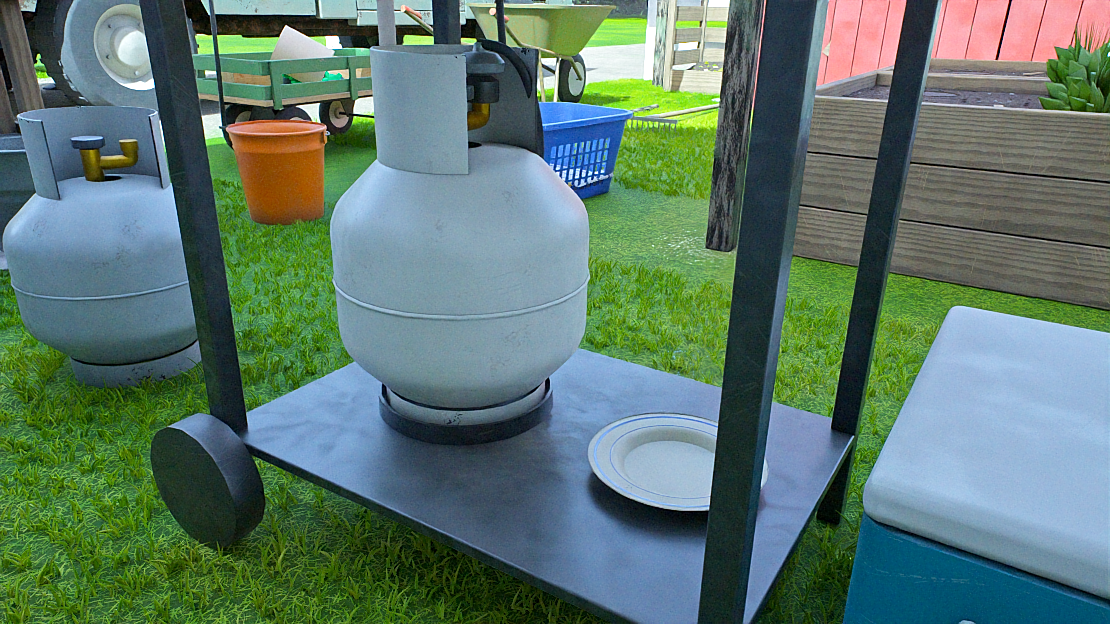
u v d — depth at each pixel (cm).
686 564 73.4
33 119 127.0
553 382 107.9
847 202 198.9
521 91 94.0
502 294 82.0
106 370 131.9
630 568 72.7
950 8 423.7
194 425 90.7
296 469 87.7
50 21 363.0
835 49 459.8
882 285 89.2
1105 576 47.2
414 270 80.2
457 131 80.5
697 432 93.0
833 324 165.6
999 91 253.4
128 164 130.9
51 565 89.3
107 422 121.2
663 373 111.3
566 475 86.7
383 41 269.4
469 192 81.4
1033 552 49.0
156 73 79.2
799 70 45.8
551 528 77.9
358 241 82.4
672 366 144.1
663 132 403.2
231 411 93.2
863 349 92.4
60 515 99.0
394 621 82.9
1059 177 175.0
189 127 81.1
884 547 54.4
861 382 93.8
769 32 46.0
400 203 81.6
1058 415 62.5
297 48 313.1
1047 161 173.8
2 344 145.4
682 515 80.4
